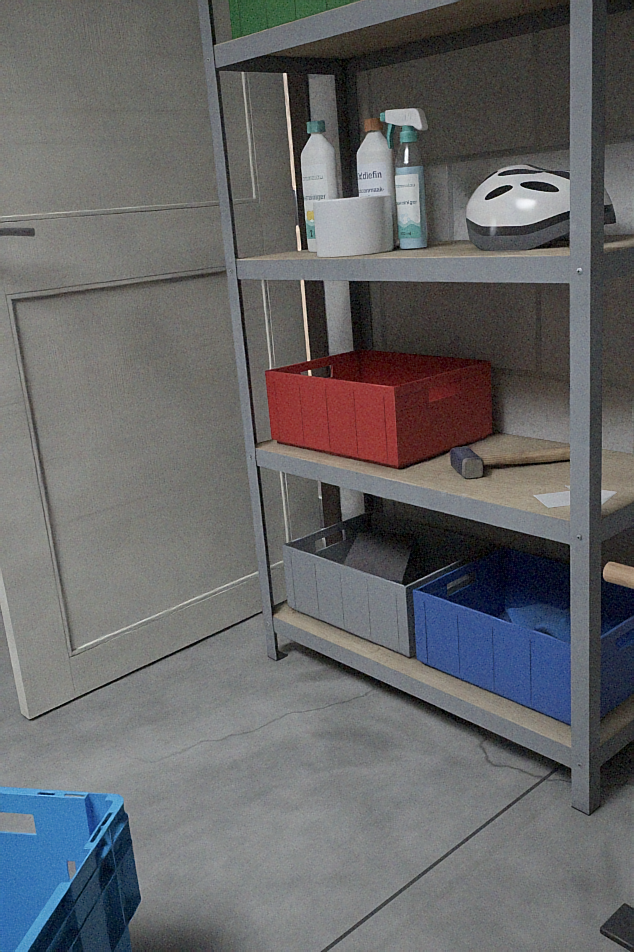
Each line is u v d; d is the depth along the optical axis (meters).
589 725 1.546
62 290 1.940
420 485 1.709
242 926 1.415
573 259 1.349
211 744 1.899
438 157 1.983
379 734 1.885
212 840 1.611
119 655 2.180
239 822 1.652
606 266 1.365
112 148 1.979
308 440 1.994
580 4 1.247
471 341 2.040
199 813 1.686
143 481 2.162
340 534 2.536
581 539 1.461
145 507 2.177
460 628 1.786
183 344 2.183
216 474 2.312
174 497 2.232
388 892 1.459
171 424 2.193
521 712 1.706
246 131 2.219
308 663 2.198
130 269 2.045
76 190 1.936
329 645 2.046
